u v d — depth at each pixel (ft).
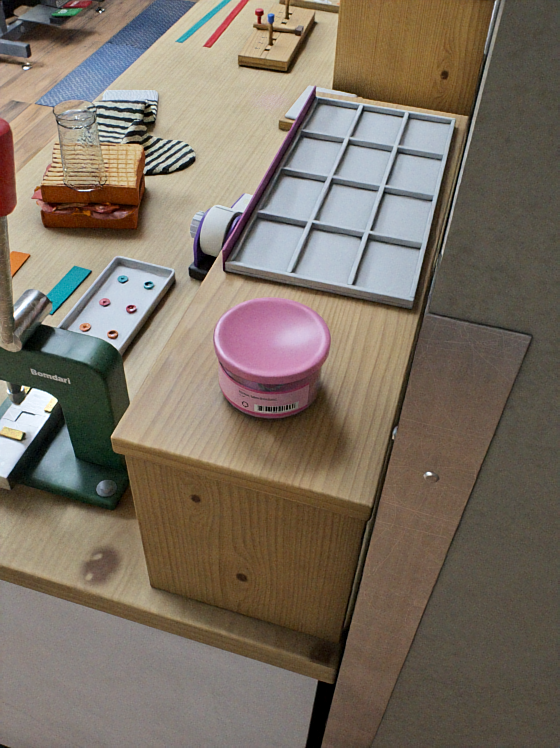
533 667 1.492
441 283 0.897
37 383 1.968
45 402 2.251
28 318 1.845
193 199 3.259
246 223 1.971
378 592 1.455
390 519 1.268
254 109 3.875
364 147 2.310
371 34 3.708
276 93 4.014
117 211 3.013
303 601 1.756
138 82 4.050
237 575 1.762
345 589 1.656
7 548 2.022
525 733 1.721
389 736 1.986
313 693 2.035
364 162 2.246
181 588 1.904
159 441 1.475
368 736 2.018
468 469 1.116
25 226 3.074
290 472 1.433
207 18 4.722
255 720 2.333
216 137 3.653
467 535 1.243
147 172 3.374
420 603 1.437
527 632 1.405
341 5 3.652
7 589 2.168
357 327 1.734
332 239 1.961
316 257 1.903
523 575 1.277
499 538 1.223
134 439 1.477
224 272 1.862
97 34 10.769
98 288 2.786
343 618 1.758
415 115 2.447
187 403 1.549
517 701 1.619
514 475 1.103
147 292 2.783
